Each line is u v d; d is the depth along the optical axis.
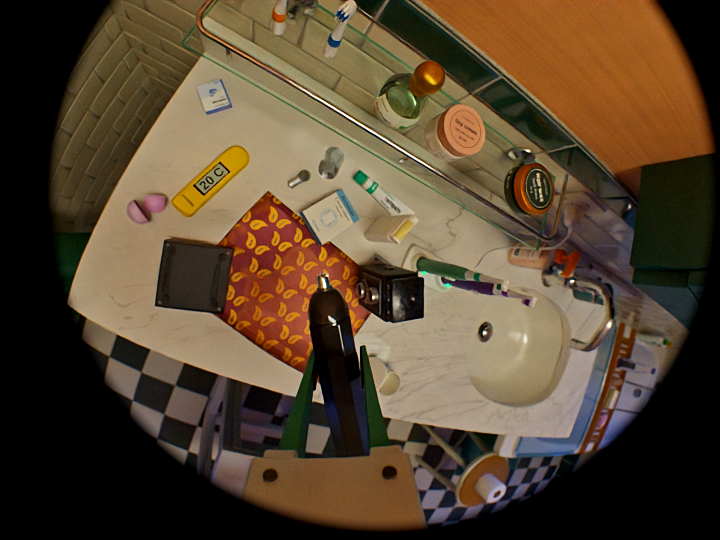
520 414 0.715
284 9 0.267
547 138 0.389
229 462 0.487
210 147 0.491
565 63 0.286
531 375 0.865
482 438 1.121
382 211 0.611
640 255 0.320
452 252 0.672
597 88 0.294
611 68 0.265
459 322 0.661
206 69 0.498
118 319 0.404
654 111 0.282
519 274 0.752
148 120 0.921
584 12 0.229
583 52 0.265
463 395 0.648
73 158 0.607
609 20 0.223
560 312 0.835
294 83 0.273
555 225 0.406
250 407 1.192
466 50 0.312
